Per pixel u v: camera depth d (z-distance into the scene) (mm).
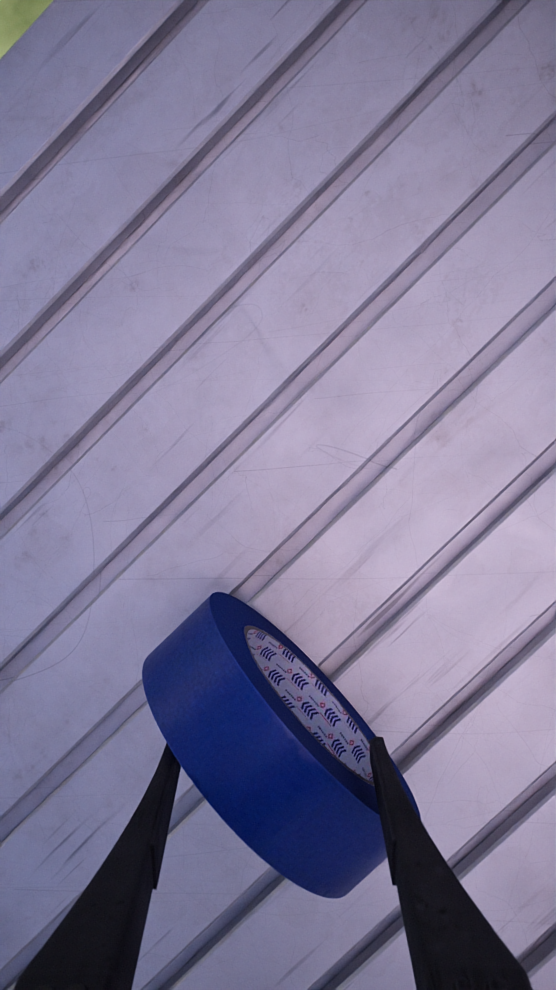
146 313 374
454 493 365
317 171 365
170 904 381
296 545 383
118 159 373
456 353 363
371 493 368
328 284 367
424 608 367
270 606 373
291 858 260
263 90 374
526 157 369
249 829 257
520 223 359
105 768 382
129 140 372
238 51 367
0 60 376
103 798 382
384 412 366
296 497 371
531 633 376
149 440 375
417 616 368
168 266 372
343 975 382
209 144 374
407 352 365
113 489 378
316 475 370
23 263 378
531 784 367
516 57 357
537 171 358
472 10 358
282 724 256
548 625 375
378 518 368
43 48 374
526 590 364
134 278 374
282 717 261
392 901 373
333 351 379
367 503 368
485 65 358
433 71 361
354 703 371
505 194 359
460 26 359
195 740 264
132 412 376
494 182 371
